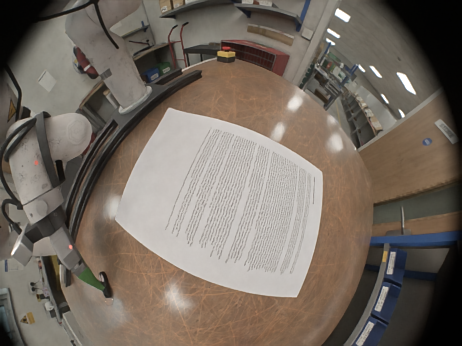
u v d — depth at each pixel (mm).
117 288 134
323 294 132
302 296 138
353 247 151
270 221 172
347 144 233
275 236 167
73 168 529
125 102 164
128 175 188
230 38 497
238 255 161
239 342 117
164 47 746
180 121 214
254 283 151
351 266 138
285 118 225
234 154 195
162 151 197
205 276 153
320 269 149
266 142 203
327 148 214
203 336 122
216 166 190
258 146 200
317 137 220
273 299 142
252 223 172
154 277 150
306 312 125
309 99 273
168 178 186
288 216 174
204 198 179
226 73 278
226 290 149
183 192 181
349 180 196
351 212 174
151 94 201
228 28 380
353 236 158
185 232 168
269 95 248
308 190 184
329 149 214
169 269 155
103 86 653
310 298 134
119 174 189
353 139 1480
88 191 168
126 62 82
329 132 233
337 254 152
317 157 204
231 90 245
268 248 163
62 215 52
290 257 158
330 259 152
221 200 178
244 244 165
